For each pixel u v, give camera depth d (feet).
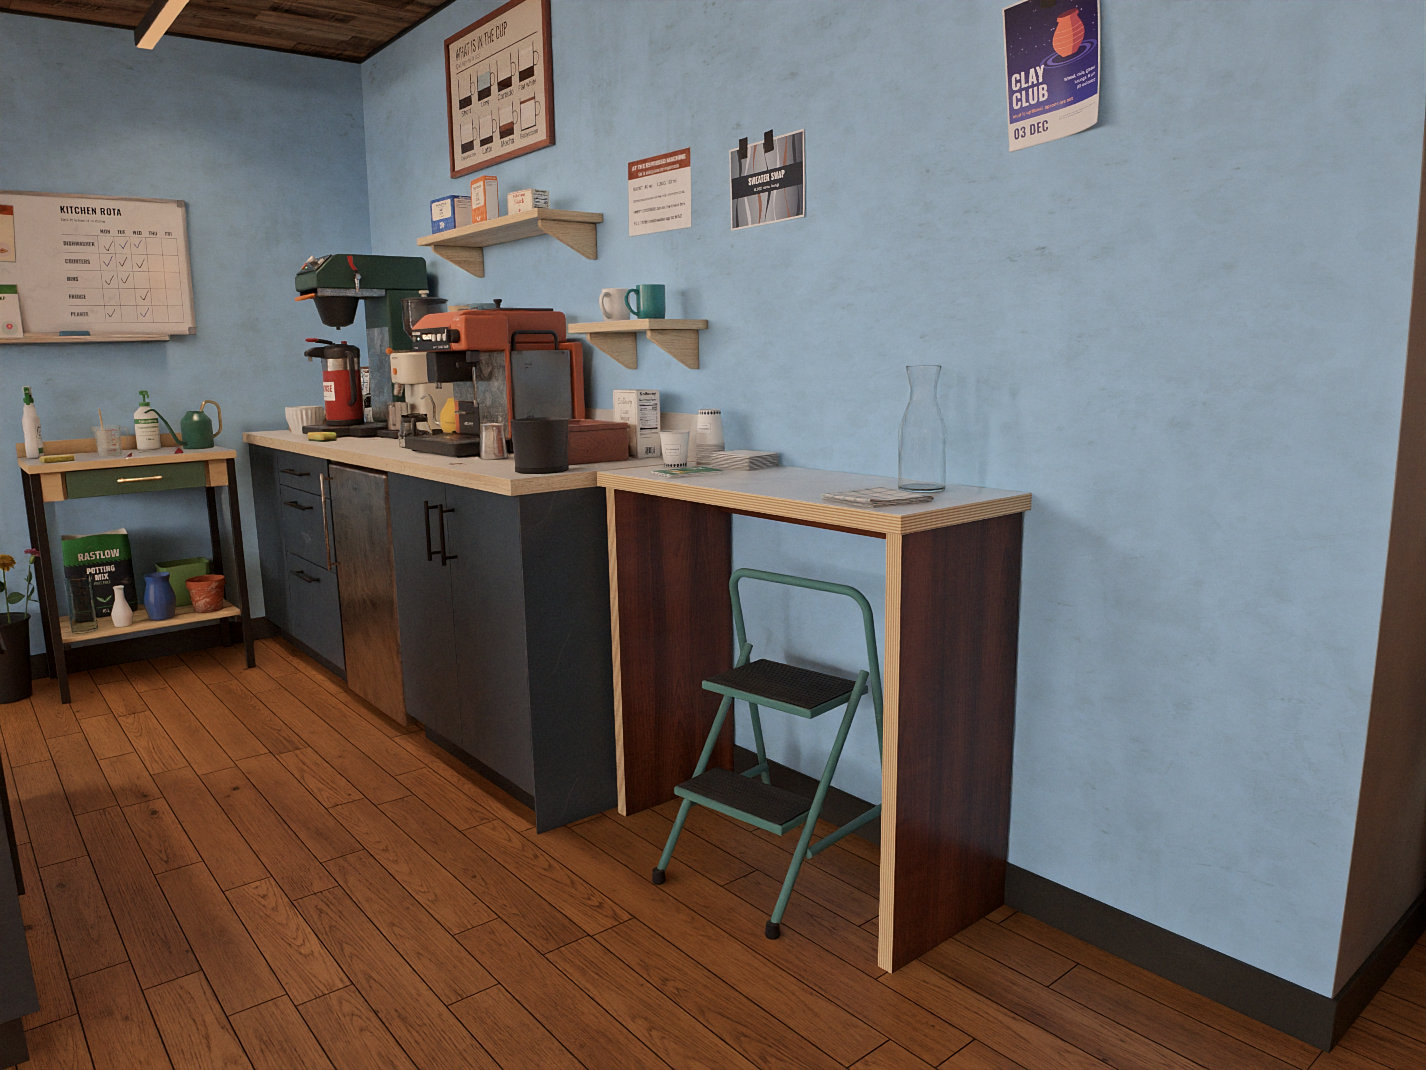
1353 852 5.287
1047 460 6.452
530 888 7.477
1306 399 5.188
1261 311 5.306
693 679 8.926
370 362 13.239
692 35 8.576
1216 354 5.525
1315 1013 5.485
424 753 10.084
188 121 12.872
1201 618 5.787
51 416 12.325
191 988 6.234
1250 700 5.620
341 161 14.218
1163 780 6.097
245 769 9.705
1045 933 6.754
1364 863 5.464
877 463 7.585
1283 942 5.625
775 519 8.313
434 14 12.220
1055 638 6.574
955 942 6.680
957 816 6.583
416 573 9.615
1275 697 5.508
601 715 8.591
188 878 7.613
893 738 6.079
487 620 8.524
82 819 8.608
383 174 14.019
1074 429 6.273
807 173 7.751
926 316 7.051
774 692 7.256
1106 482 6.149
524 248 11.230
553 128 10.422
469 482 8.304
